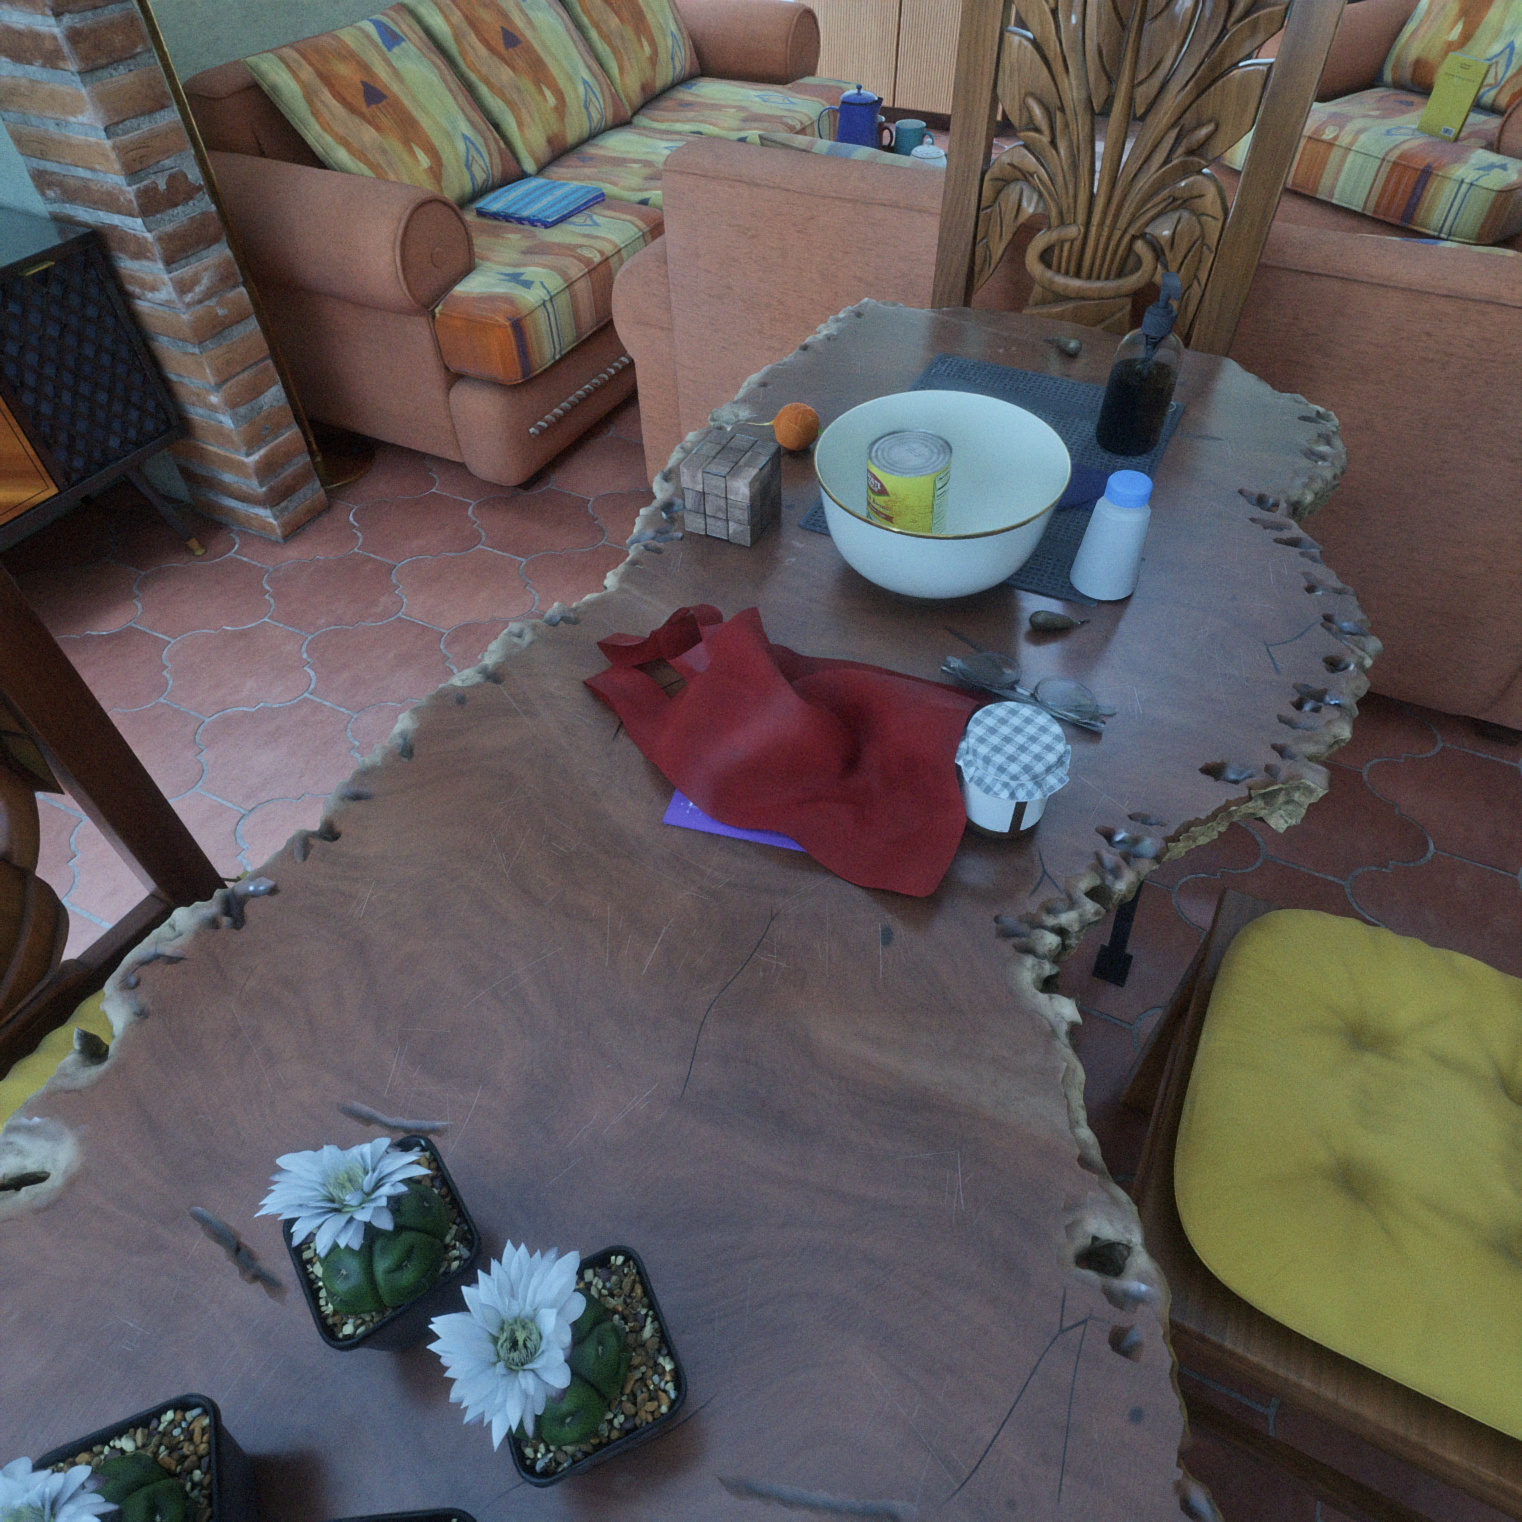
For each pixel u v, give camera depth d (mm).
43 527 2414
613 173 2678
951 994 667
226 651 2098
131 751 940
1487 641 1705
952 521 1001
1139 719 837
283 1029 656
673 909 715
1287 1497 1110
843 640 910
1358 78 3095
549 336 2258
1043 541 1004
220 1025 659
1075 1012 665
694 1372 521
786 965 683
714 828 761
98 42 1672
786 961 685
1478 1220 810
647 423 2255
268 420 2204
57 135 1779
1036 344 1298
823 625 924
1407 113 2945
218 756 1894
